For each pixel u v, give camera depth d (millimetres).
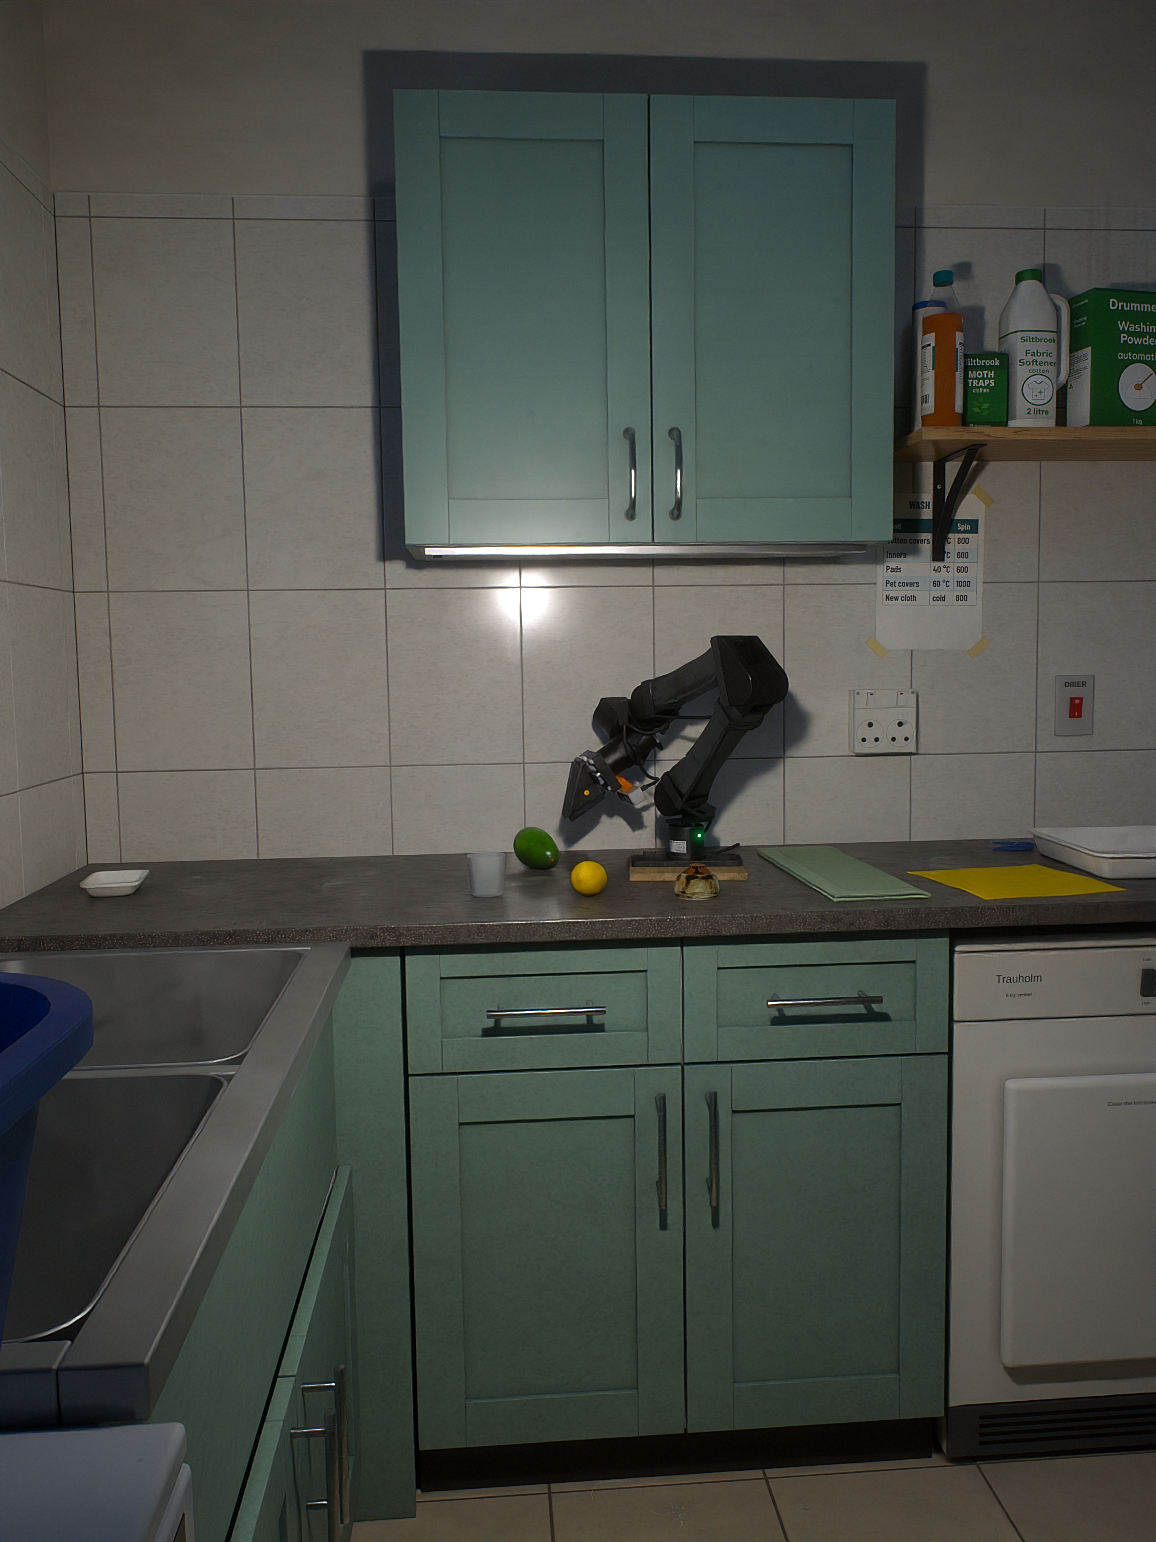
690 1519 1796
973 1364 1885
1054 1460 1914
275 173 2193
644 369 1951
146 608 2234
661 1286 1806
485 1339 1800
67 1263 1158
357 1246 1764
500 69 2208
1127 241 2320
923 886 1917
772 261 1961
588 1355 1815
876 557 2333
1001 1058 1846
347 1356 1669
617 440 1957
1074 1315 1855
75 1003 571
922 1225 1831
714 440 1978
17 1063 487
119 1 2148
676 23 2226
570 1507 1824
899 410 2312
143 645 2239
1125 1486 1852
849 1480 1875
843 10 2247
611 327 1942
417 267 1910
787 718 2346
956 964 1825
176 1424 673
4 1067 482
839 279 1971
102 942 1669
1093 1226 1845
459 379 1938
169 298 2191
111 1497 614
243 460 2227
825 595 2331
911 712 2321
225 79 2172
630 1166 1795
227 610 2246
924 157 2281
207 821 2275
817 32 2247
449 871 2116
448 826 2312
